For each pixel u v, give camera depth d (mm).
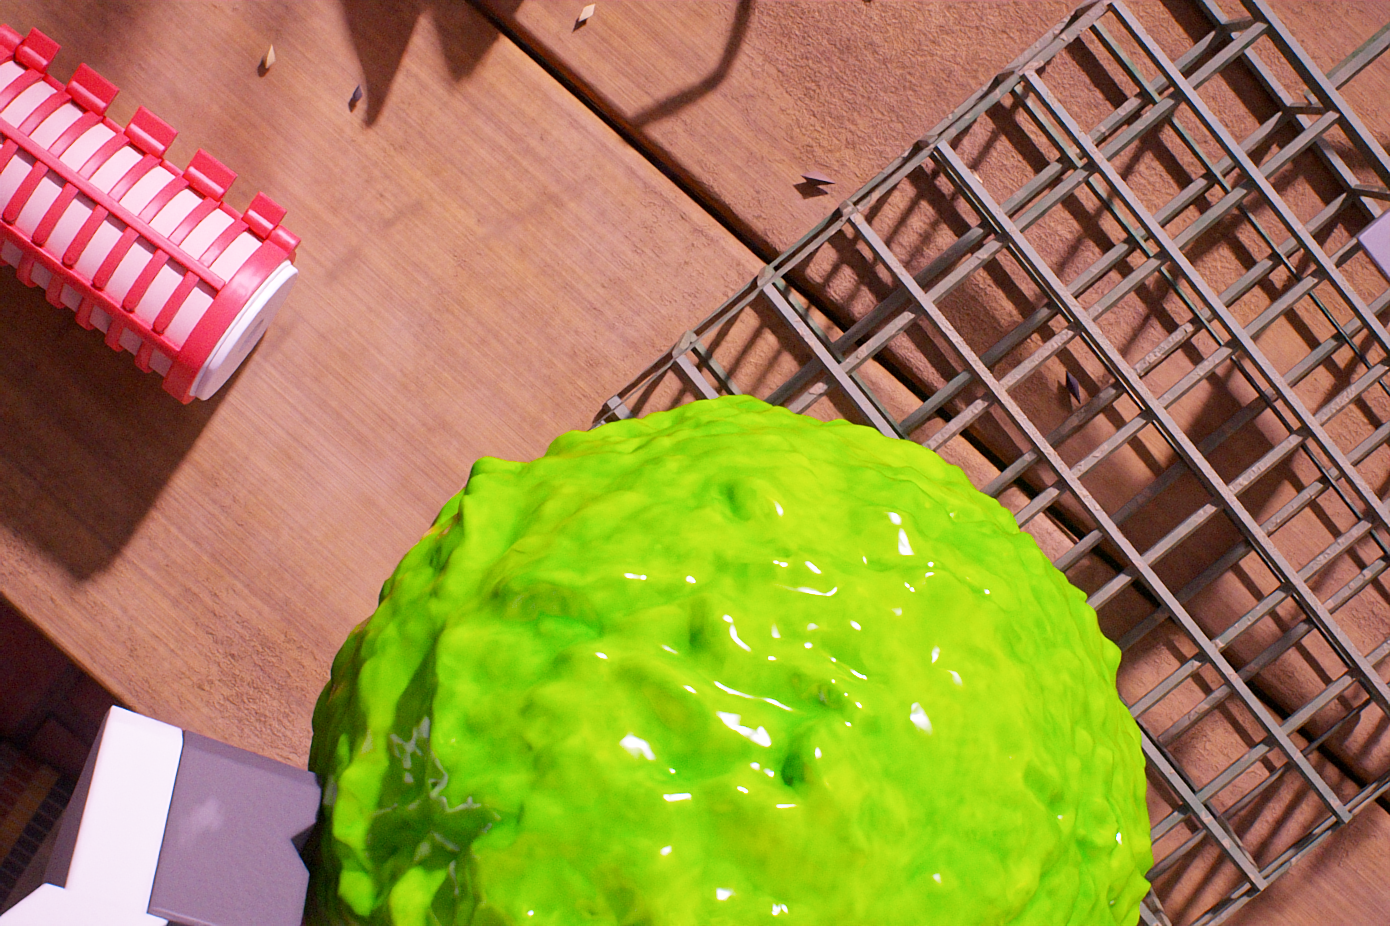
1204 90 472
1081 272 476
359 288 478
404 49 473
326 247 477
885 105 473
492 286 478
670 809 150
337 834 163
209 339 446
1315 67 426
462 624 160
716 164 475
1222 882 487
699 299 477
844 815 150
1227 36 468
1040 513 481
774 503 162
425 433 481
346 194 476
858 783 151
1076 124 427
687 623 156
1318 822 485
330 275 478
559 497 167
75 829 161
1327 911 487
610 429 180
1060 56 472
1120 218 471
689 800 151
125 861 157
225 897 158
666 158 476
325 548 483
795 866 150
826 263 476
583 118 475
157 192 452
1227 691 480
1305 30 470
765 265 473
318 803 167
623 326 478
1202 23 471
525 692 155
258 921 158
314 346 479
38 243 446
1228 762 485
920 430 479
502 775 154
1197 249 475
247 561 484
